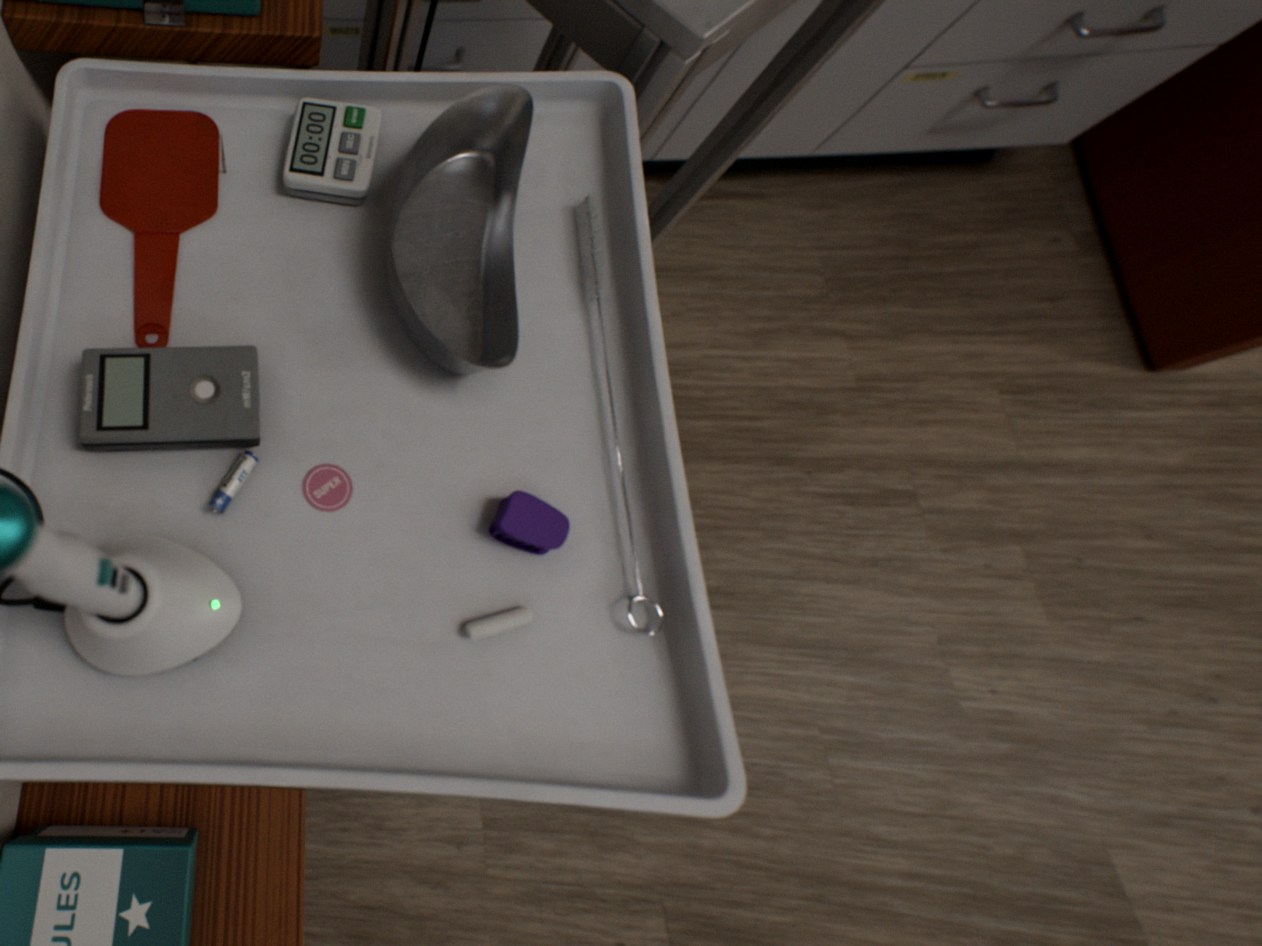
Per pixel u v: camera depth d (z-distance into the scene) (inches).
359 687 14.24
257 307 17.16
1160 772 45.12
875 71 47.97
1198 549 49.33
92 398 15.24
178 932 18.48
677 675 14.38
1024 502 50.22
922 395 52.73
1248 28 51.36
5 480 14.82
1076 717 45.95
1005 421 52.09
